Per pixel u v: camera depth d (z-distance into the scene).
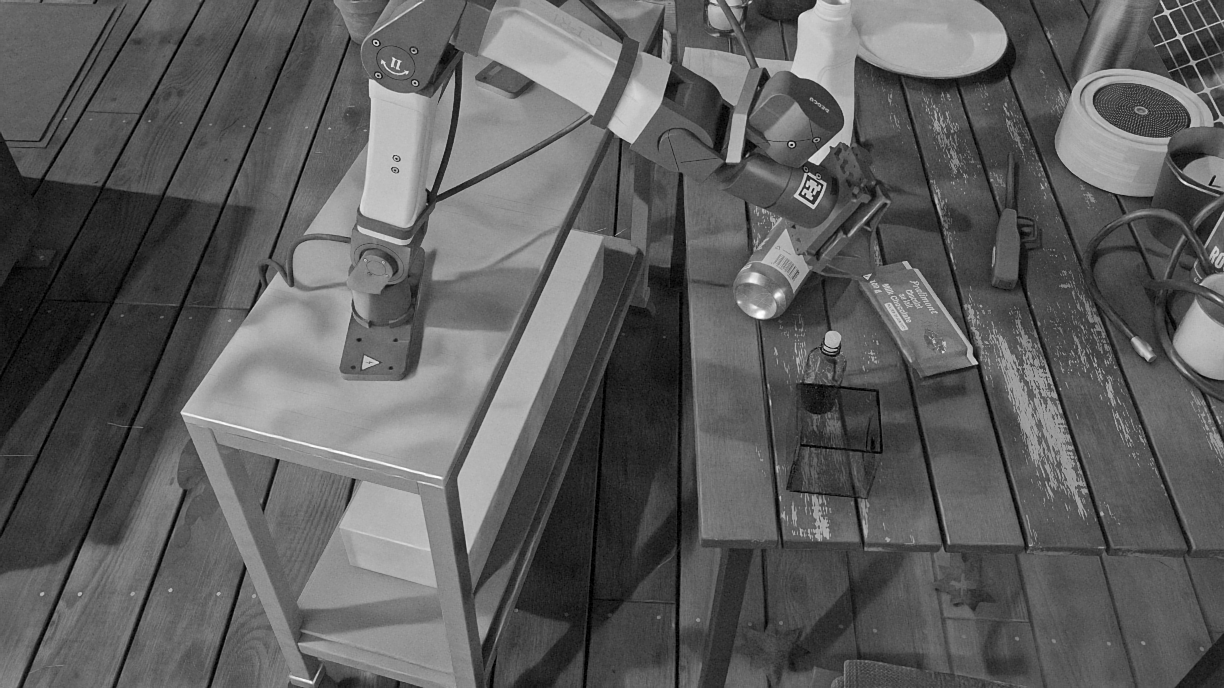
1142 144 1.350
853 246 1.070
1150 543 1.065
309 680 1.615
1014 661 1.759
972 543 1.061
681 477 1.981
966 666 1.751
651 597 1.821
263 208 2.431
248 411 1.170
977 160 1.447
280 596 1.445
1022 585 1.863
